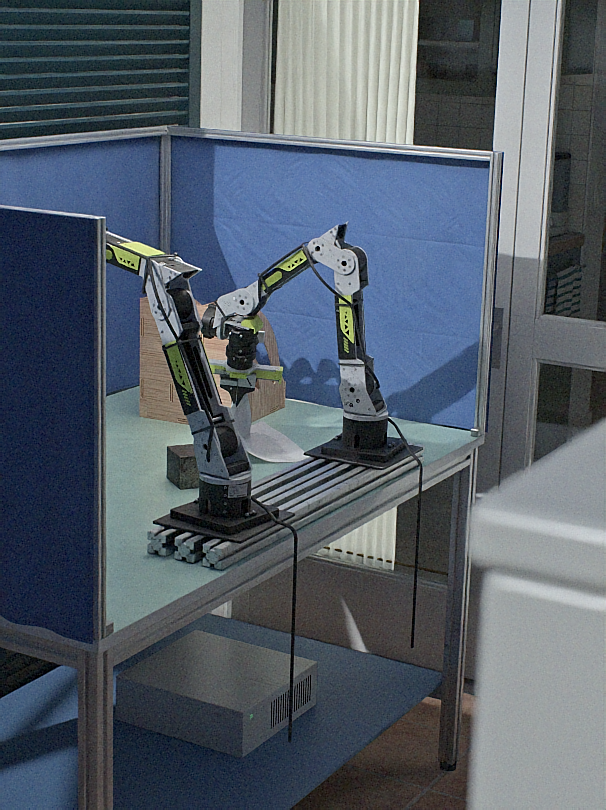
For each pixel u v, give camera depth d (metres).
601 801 0.429
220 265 3.889
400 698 3.630
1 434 2.370
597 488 0.441
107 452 3.361
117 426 3.567
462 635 3.711
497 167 3.432
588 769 0.429
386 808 3.597
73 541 2.338
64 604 2.373
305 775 3.254
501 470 4.099
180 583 2.620
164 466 3.273
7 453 2.370
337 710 3.559
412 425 3.655
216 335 3.326
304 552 2.937
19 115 3.524
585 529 0.412
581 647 0.423
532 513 0.420
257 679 3.455
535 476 0.450
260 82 4.223
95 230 2.221
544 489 0.438
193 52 4.059
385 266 3.653
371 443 3.223
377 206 3.635
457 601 3.670
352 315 3.181
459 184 3.521
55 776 3.217
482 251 3.524
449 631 3.698
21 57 3.584
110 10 3.736
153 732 3.424
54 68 3.617
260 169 3.768
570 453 0.475
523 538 0.420
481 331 3.532
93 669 2.407
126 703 3.452
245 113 4.265
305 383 3.832
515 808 0.443
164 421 3.622
